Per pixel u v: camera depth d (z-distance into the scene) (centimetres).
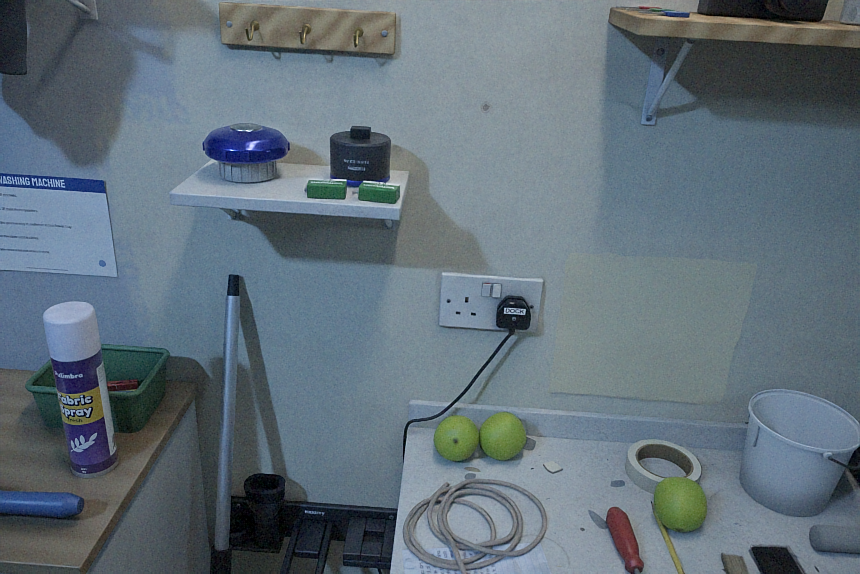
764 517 98.0
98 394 86.0
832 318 102.9
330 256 102.7
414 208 99.1
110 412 89.2
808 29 71.4
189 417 109.9
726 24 71.6
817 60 88.5
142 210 101.2
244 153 84.0
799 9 73.3
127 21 90.6
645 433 110.9
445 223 99.8
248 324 108.0
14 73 85.2
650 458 108.6
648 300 102.9
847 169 93.9
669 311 103.5
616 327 104.9
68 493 81.4
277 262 103.5
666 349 106.0
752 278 100.7
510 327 102.1
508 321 101.7
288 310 106.7
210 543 126.8
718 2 79.6
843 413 100.6
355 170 87.1
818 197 95.7
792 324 103.6
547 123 93.4
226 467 105.1
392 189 82.6
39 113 96.1
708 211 97.2
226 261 103.8
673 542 92.8
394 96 92.9
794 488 96.2
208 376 112.2
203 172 90.9
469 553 89.1
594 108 92.3
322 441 116.3
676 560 89.2
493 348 107.6
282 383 112.1
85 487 87.8
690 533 94.5
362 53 90.8
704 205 96.9
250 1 88.9
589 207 97.8
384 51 89.3
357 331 107.6
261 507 114.6
